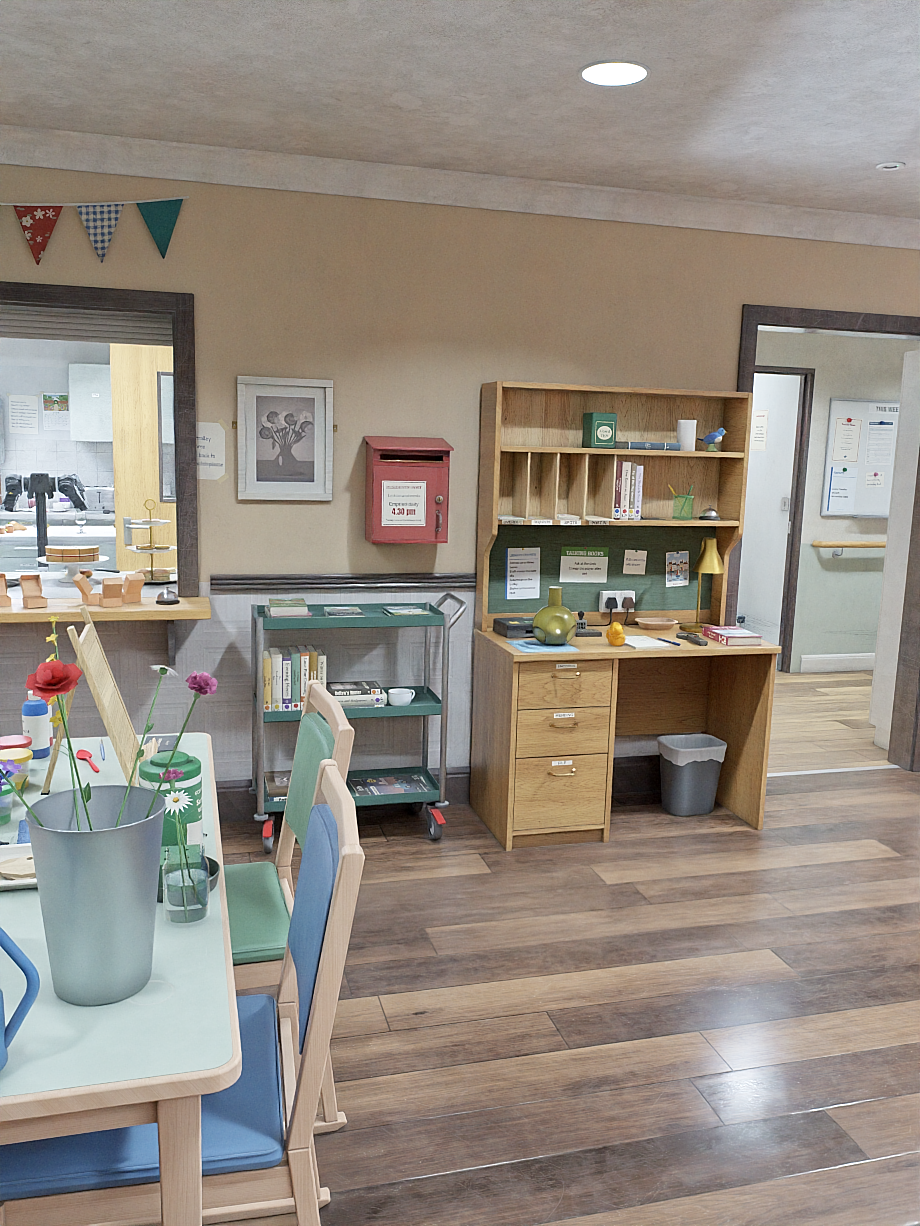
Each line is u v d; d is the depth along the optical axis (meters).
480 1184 2.088
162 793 1.796
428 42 2.554
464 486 4.076
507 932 3.171
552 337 4.069
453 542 4.103
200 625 3.890
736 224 4.184
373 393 3.916
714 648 3.873
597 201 3.994
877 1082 2.466
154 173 3.572
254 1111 1.591
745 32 2.437
